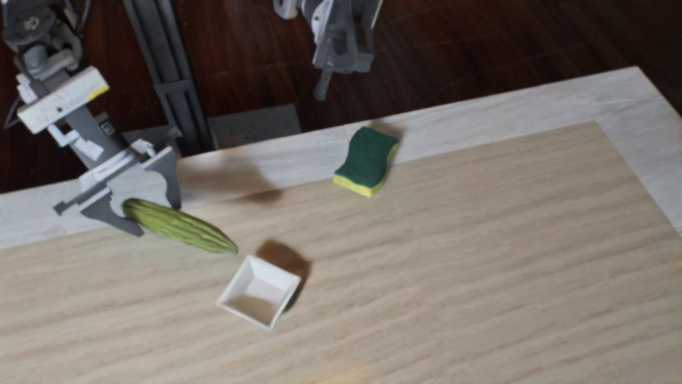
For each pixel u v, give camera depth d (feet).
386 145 2.707
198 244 2.131
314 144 2.822
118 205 2.592
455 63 6.819
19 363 2.148
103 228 2.511
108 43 6.986
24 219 2.543
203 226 2.141
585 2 7.566
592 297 2.331
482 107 2.986
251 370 2.139
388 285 2.356
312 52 6.917
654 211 2.590
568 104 3.004
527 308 2.299
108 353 2.174
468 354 2.183
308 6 2.002
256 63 6.789
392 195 2.632
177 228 2.150
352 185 2.605
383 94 6.492
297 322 2.255
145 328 2.235
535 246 2.474
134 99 6.411
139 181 2.676
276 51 6.923
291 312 2.280
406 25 7.244
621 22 7.317
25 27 2.090
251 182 2.677
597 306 2.307
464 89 6.552
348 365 2.154
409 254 2.445
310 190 2.645
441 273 2.391
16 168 5.805
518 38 7.108
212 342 2.203
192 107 3.061
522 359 2.173
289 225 2.528
